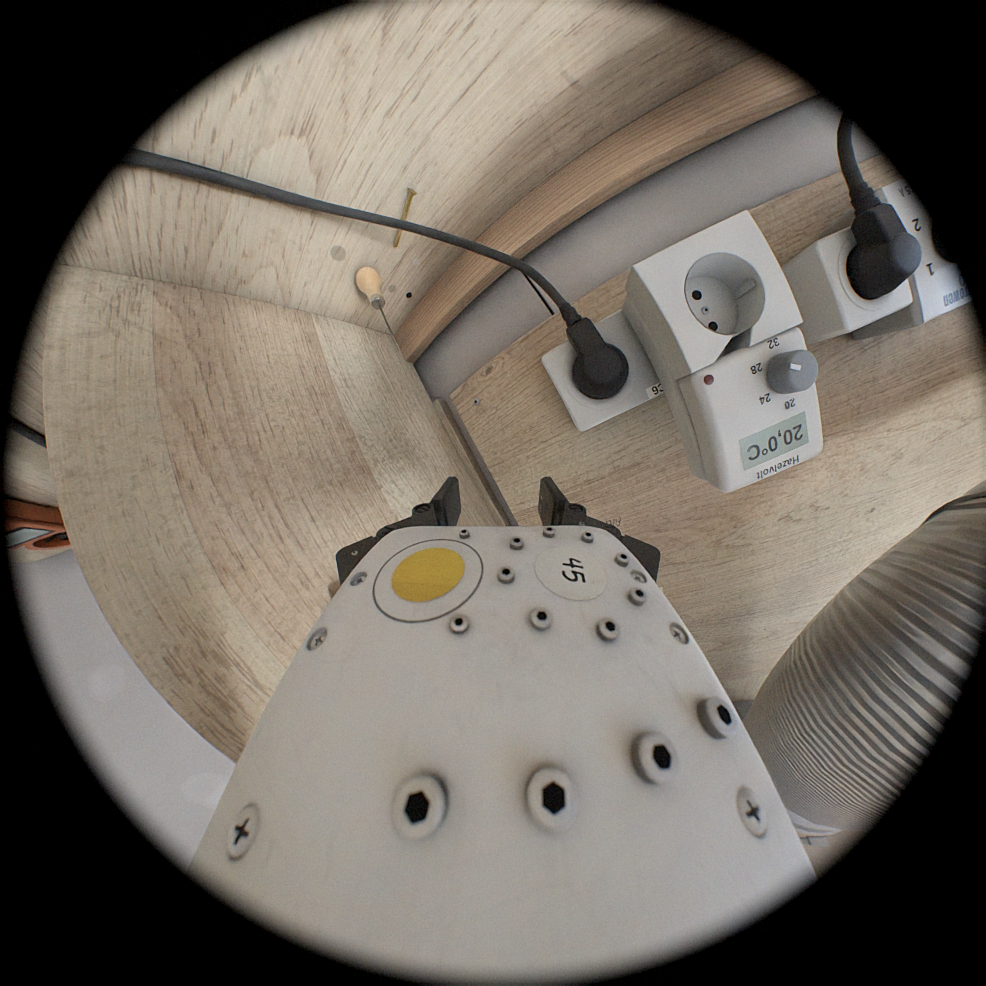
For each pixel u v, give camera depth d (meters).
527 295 0.155
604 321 0.097
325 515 0.095
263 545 0.062
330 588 0.083
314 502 0.091
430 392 0.241
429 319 0.176
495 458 0.216
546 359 0.121
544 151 0.058
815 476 0.080
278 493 0.075
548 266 0.136
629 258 0.107
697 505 0.143
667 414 0.133
